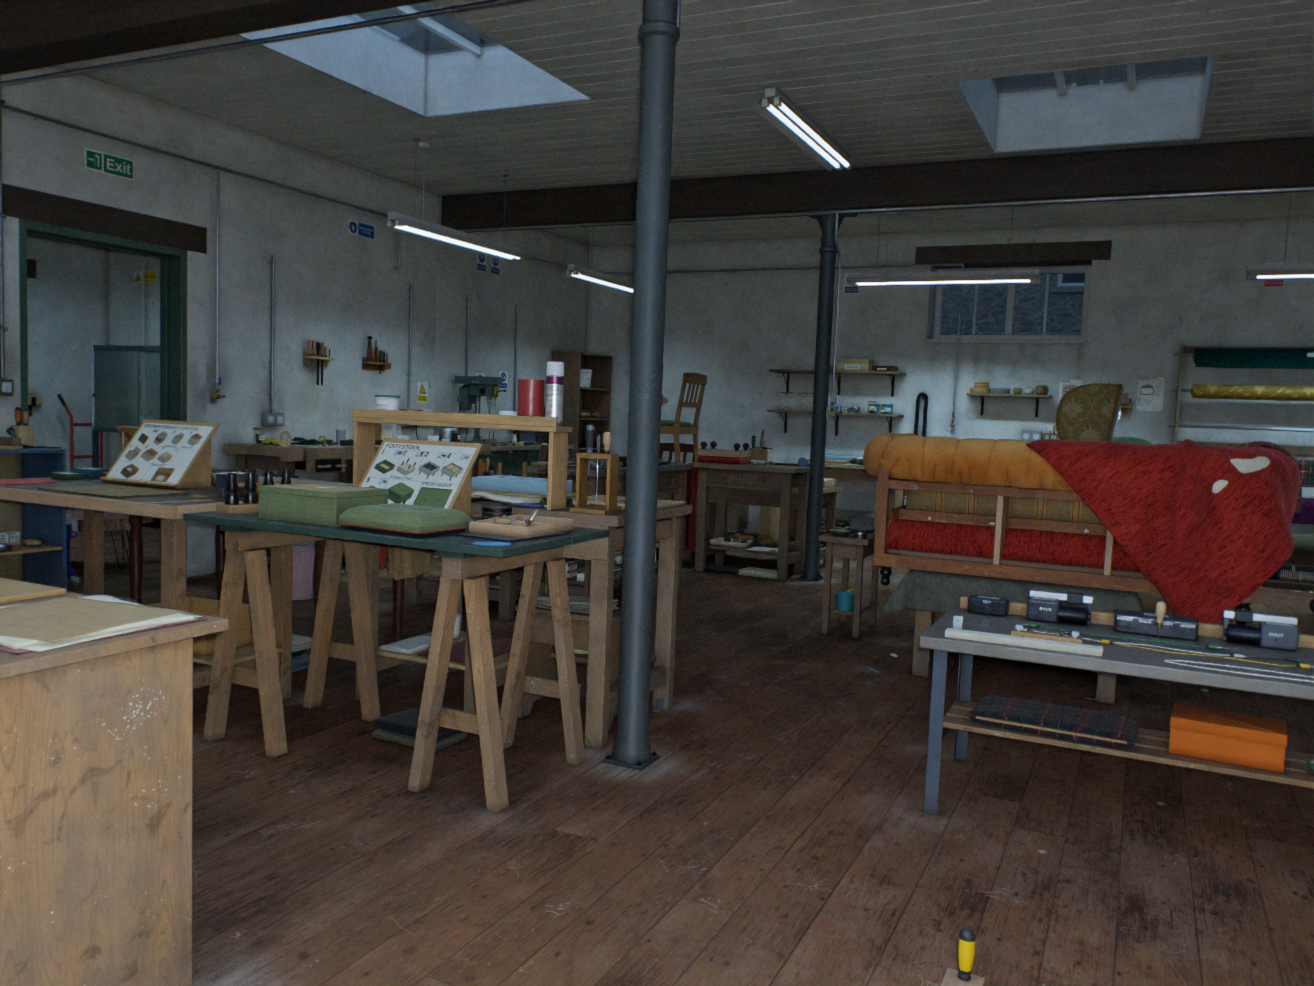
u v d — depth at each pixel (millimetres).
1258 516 4123
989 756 3721
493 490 4139
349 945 2257
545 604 3893
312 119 6550
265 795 3088
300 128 6779
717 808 3127
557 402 3667
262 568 3436
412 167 7773
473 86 6233
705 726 3948
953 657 5282
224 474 4066
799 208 7425
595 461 5988
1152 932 2460
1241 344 8517
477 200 8636
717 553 8187
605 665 3606
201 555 6798
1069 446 4418
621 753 3467
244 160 6884
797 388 10209
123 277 9807
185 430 4280
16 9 4549
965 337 9737
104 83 5942
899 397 9774
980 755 3729
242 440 7038
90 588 4523
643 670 3455
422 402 8754
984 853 2877
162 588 3589
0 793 1672
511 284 9842
